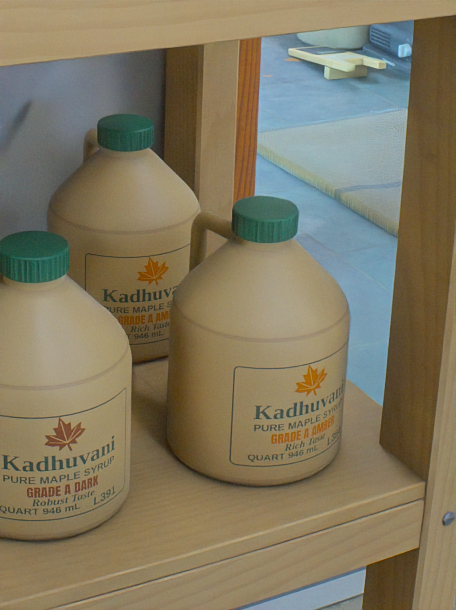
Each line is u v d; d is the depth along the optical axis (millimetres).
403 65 3495
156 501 810
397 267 843
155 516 794
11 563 745
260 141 2909
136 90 1143
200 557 763
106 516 779
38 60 644
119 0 656
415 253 824
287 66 3533
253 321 803
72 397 744
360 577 1500
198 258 908
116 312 963
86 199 967
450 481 834
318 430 825
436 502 833
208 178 1086
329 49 3582
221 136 1082
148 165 979
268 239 820
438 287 806
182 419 838
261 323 802
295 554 794
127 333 967
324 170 2744
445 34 780
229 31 687
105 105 1133
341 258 2378
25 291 764
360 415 911
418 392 832
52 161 1123
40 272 759
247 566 779
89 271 960
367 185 2674
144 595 750
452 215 788
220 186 1093
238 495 817
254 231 821
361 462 854
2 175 1105
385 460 856
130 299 960
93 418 754
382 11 728
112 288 959
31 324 754
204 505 806
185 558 758
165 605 759
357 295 2235
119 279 957
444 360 807
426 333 820
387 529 825
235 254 829
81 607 732
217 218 883
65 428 746
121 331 792
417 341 829
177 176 1004
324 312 817
